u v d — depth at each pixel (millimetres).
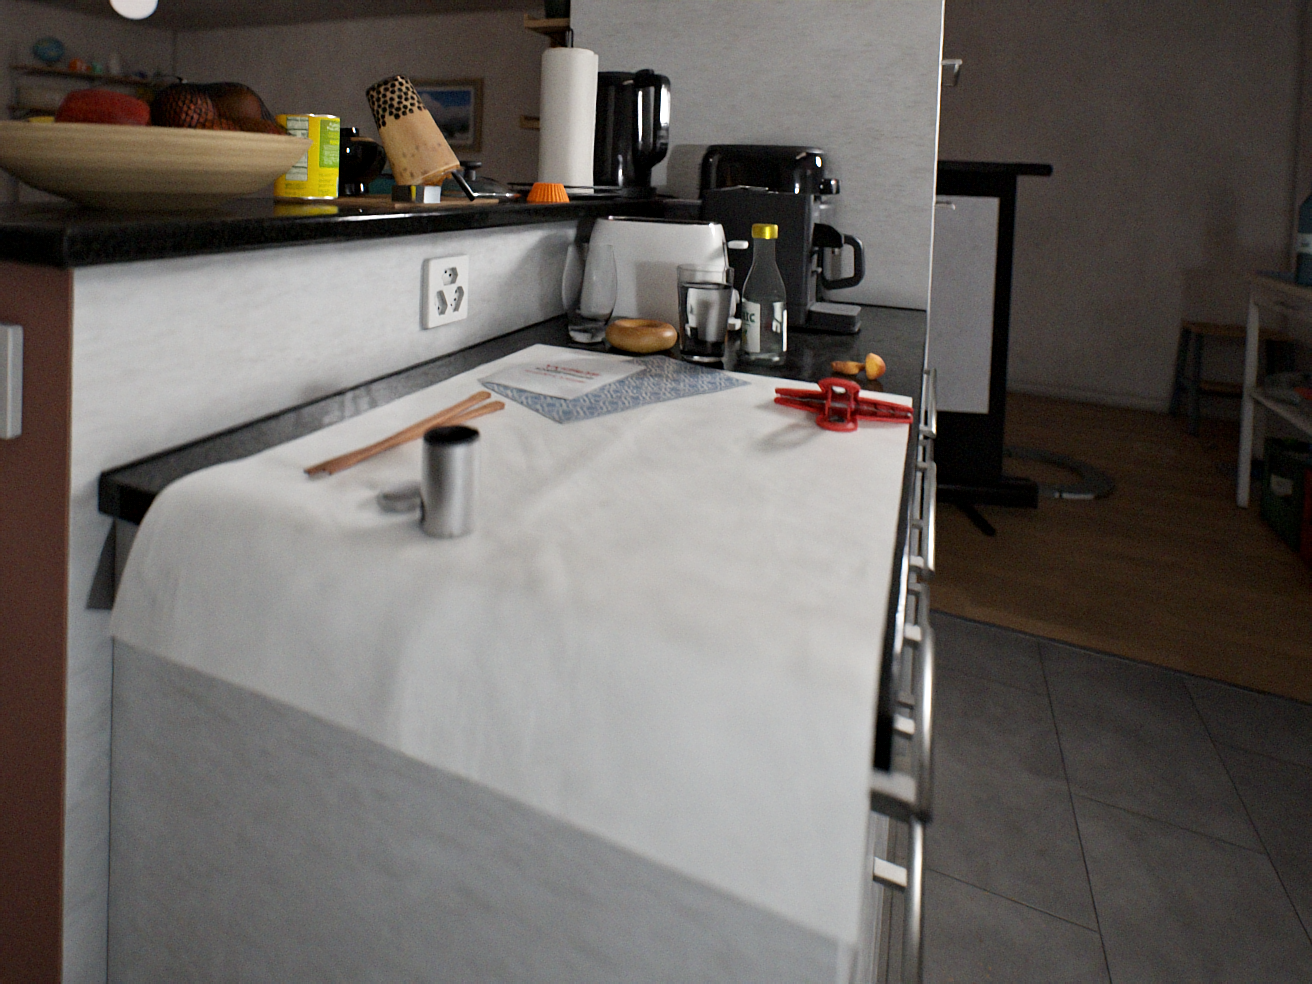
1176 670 1844
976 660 1856
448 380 887
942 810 1408
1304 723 1677
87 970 605
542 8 5514
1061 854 1324
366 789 504
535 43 5542
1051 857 1318
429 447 510
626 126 1539
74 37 6290
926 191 1502
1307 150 3668
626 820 373
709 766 367
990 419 2704
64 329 573
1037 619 2042
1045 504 2788
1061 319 4212
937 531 2539
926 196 1502
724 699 377
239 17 6357
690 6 1694
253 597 491
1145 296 4052
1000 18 4311
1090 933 1186
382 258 885
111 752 614
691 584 456
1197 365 3700
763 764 360
